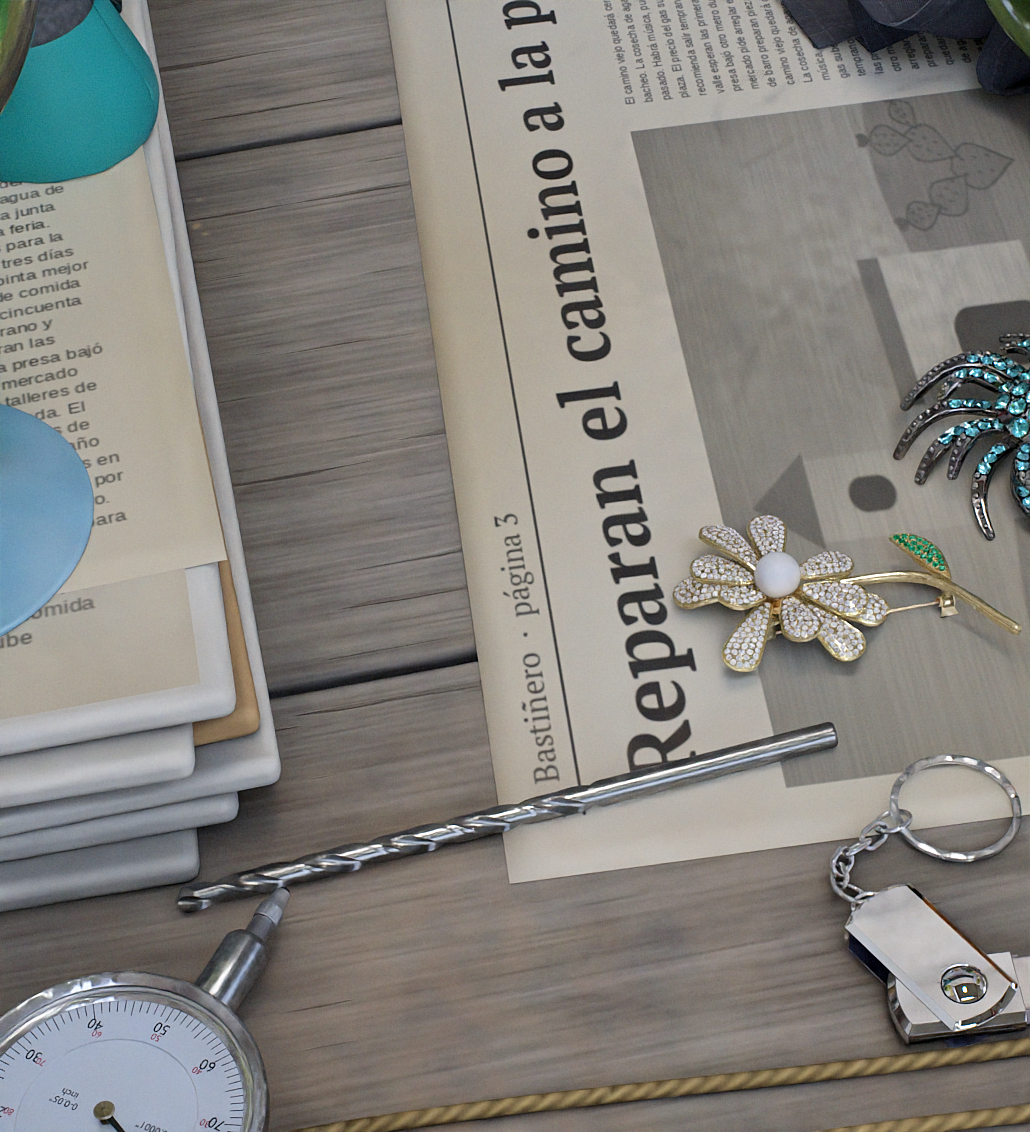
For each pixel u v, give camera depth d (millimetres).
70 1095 486
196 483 556
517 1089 506
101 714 515
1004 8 676
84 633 529
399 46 739
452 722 569
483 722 569
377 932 533
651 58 728
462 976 524
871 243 668
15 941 537
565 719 568
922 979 507
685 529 604
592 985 521
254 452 631
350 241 682
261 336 659
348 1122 500
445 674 579
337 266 676
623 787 548
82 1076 489
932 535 598
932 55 720
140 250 610
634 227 679
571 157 700
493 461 623
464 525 609
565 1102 500
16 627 531
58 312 596
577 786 549
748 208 681
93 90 619
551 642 583
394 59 735
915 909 518
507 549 603
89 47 617
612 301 660
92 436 568
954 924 525
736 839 543
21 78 612
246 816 555
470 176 697
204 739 535
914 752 555
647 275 665
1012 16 676
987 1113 492
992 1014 502
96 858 540
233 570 572
